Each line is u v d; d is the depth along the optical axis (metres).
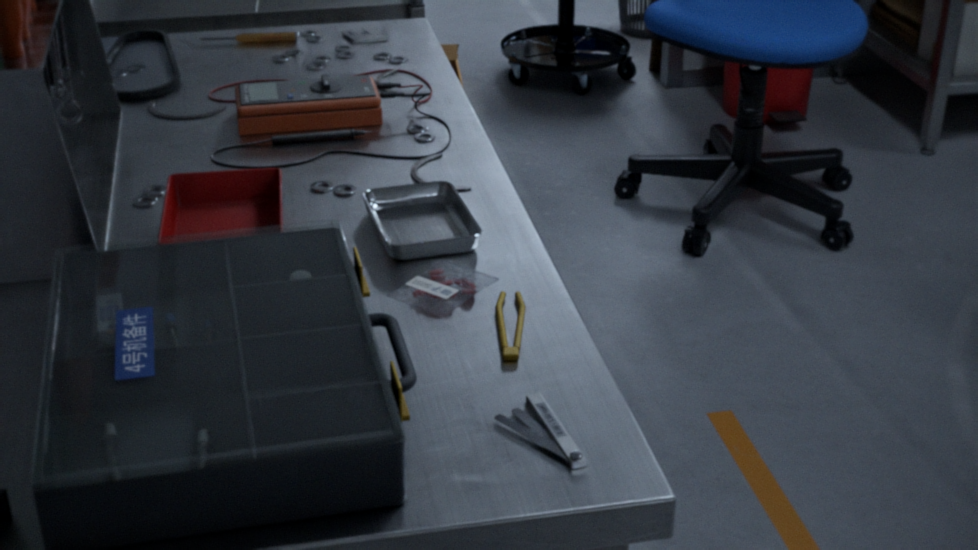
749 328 2.767
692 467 2.345
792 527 2.198
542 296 1.258
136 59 1.852
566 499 0.987
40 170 1.233
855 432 2.438
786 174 3.153
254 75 1.794
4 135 1.211
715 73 4.019
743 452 2.383
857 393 2.552
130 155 1.554
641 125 3.754
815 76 4.091
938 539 2.171
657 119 3.795
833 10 3.008
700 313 2.822
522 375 1.137
